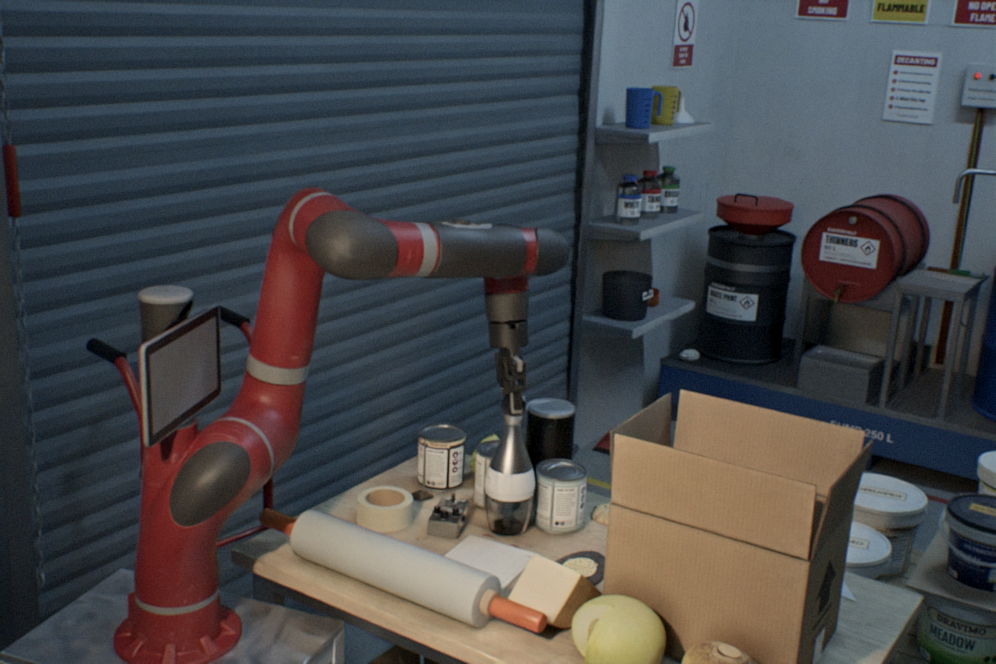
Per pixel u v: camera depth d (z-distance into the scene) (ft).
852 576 6.997
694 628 5.917
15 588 8.322
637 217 14.987
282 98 9.845
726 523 5.680
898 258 15.809
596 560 6.970
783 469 6.338
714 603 5.823
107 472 8.935
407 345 11.986
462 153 12.205
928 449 15.413
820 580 5.789
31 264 8.057
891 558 11.962
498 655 5.973
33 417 8.296
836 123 17.612
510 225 6.895
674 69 16.482
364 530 6.623
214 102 9.220
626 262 16.408
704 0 16.868
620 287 15.191
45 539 8.557
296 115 10.022
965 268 17.029
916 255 16.630
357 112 10.699
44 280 8.193
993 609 9.876
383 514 7.209
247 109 9.517
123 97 8.477
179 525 5.901
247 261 9.825
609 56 14.795
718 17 17.404
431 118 11.652
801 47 17.661
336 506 7.574
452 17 11.623
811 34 17.536
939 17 16.498
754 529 5.607
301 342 6.365
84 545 8.887
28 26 7.727
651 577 5.989
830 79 17.522
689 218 15.825
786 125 18.045
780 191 18.326
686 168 17.518
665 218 15.582
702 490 5.699
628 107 14.668
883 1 16.847
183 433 5.960
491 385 13.509
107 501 8.970
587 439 16.471
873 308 17.906
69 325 8.421
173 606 6.112
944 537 10.293
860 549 10.882
